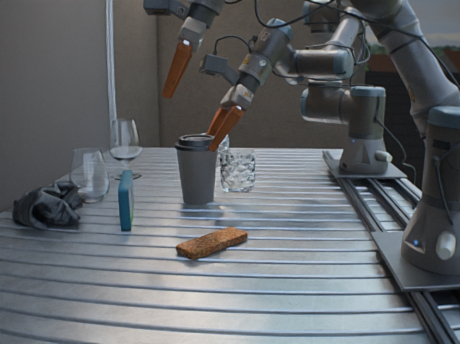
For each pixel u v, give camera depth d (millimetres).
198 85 2506
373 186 924
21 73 881
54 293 516
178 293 526
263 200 895
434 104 580
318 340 424
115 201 900
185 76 2501
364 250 643
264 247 662
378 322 449
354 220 770
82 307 487
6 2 790
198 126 2568
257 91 2474
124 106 1962
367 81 14945
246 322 462
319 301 501
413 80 601
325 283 544
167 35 2452
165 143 2619
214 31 2415
